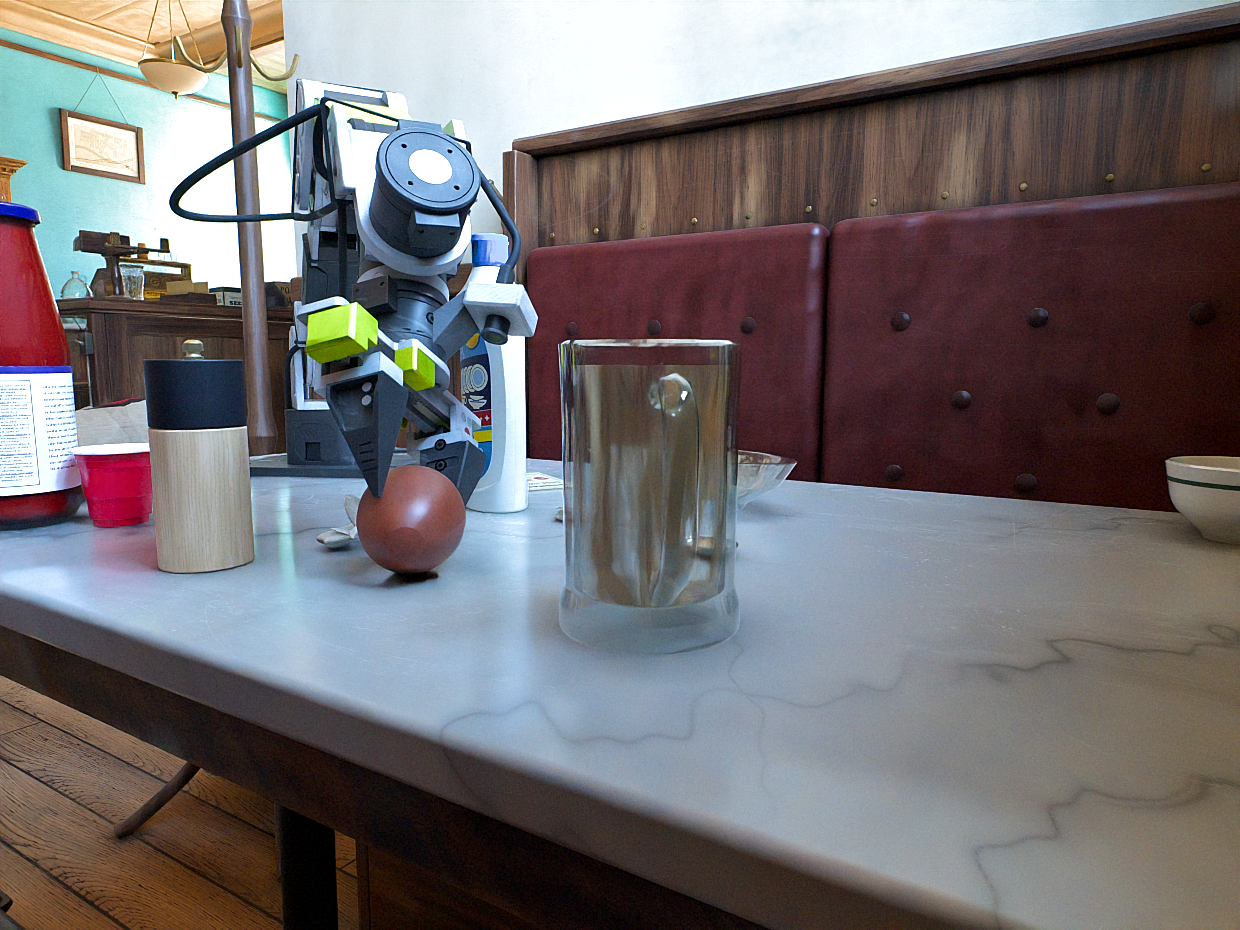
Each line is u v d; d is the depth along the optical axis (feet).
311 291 2.524
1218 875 0.625
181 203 27.076
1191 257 2.933
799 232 3.693
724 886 0.687
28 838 4.930
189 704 1.373
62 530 1.871
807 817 0.699
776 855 0.660
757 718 0.892
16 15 22.771
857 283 3.573
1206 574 1.507
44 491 1.875
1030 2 3.491
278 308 10.693
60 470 1.907
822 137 3.781
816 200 3.827
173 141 26.725
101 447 1.981
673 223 4.240
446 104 5.295
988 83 3.393
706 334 3.991
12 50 22.917
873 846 0.658
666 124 4.110
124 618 1.235
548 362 4.529
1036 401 3.247
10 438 1.820
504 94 5.036
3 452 1.816
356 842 4.004
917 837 0.671
